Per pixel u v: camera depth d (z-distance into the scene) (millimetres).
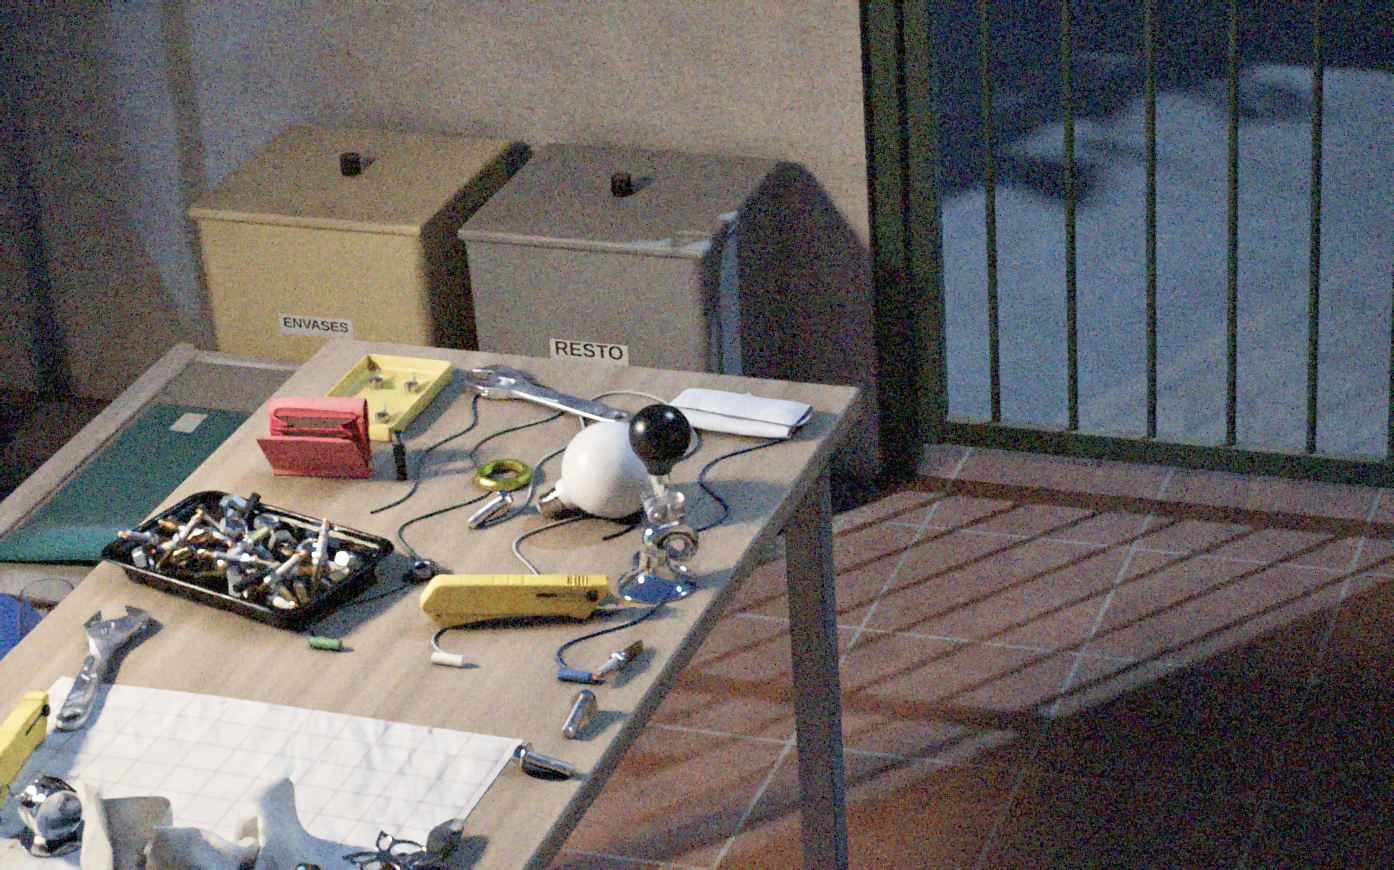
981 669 4466
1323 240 5660
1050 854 4066
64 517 4289
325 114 4999
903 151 4753
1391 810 4104
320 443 3364
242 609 3161
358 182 4753
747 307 4677
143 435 4491
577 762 2907
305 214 4658
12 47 5128
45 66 5123
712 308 4536
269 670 3079
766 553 4782
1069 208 4719
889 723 4358
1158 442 4828
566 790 2868
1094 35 6609
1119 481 4921
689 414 3464
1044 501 4879
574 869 4098
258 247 4700
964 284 5582
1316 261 4633
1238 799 4148
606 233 4537
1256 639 4493
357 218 4634
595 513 3280
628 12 4761
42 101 5154
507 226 4578
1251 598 4592
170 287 5230
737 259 4613
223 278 4744
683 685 4474
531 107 4880
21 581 4156
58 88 5133
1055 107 6275
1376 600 4566
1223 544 4732
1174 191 5884
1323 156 5990
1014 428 4895
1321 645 4468
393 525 3319
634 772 4288
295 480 3419
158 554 3269
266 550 3234
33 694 2987
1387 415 5065
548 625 3124
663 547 3155
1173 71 6409
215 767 2931
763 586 4703
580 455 3261
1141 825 4110
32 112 5169
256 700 3032
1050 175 5981
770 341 4792
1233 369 4748
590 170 4742
